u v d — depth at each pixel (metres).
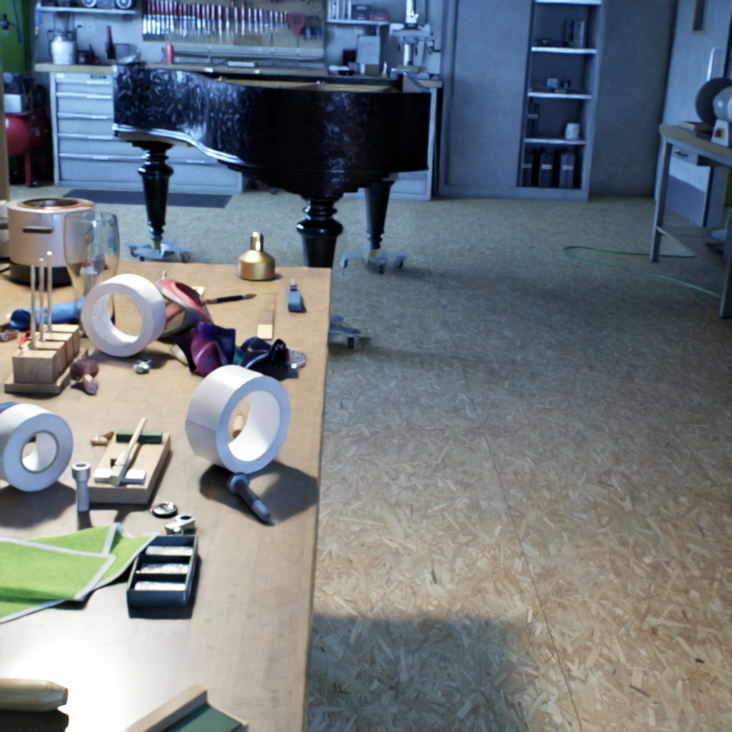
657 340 4.859
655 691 2.276
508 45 8.265
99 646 0.833
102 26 8.636
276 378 1.464
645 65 8.795
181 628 0.862
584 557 2.838
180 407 1.341
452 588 2.654
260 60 8.479
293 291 1.859
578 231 7.379
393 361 4.398
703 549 2.911
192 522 1.024
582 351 4.645
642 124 8.938
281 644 0.846
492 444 3.575
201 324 1.433
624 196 9.017
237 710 0.763
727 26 7.279
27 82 8.165
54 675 0.794
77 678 0.792
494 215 7.856
